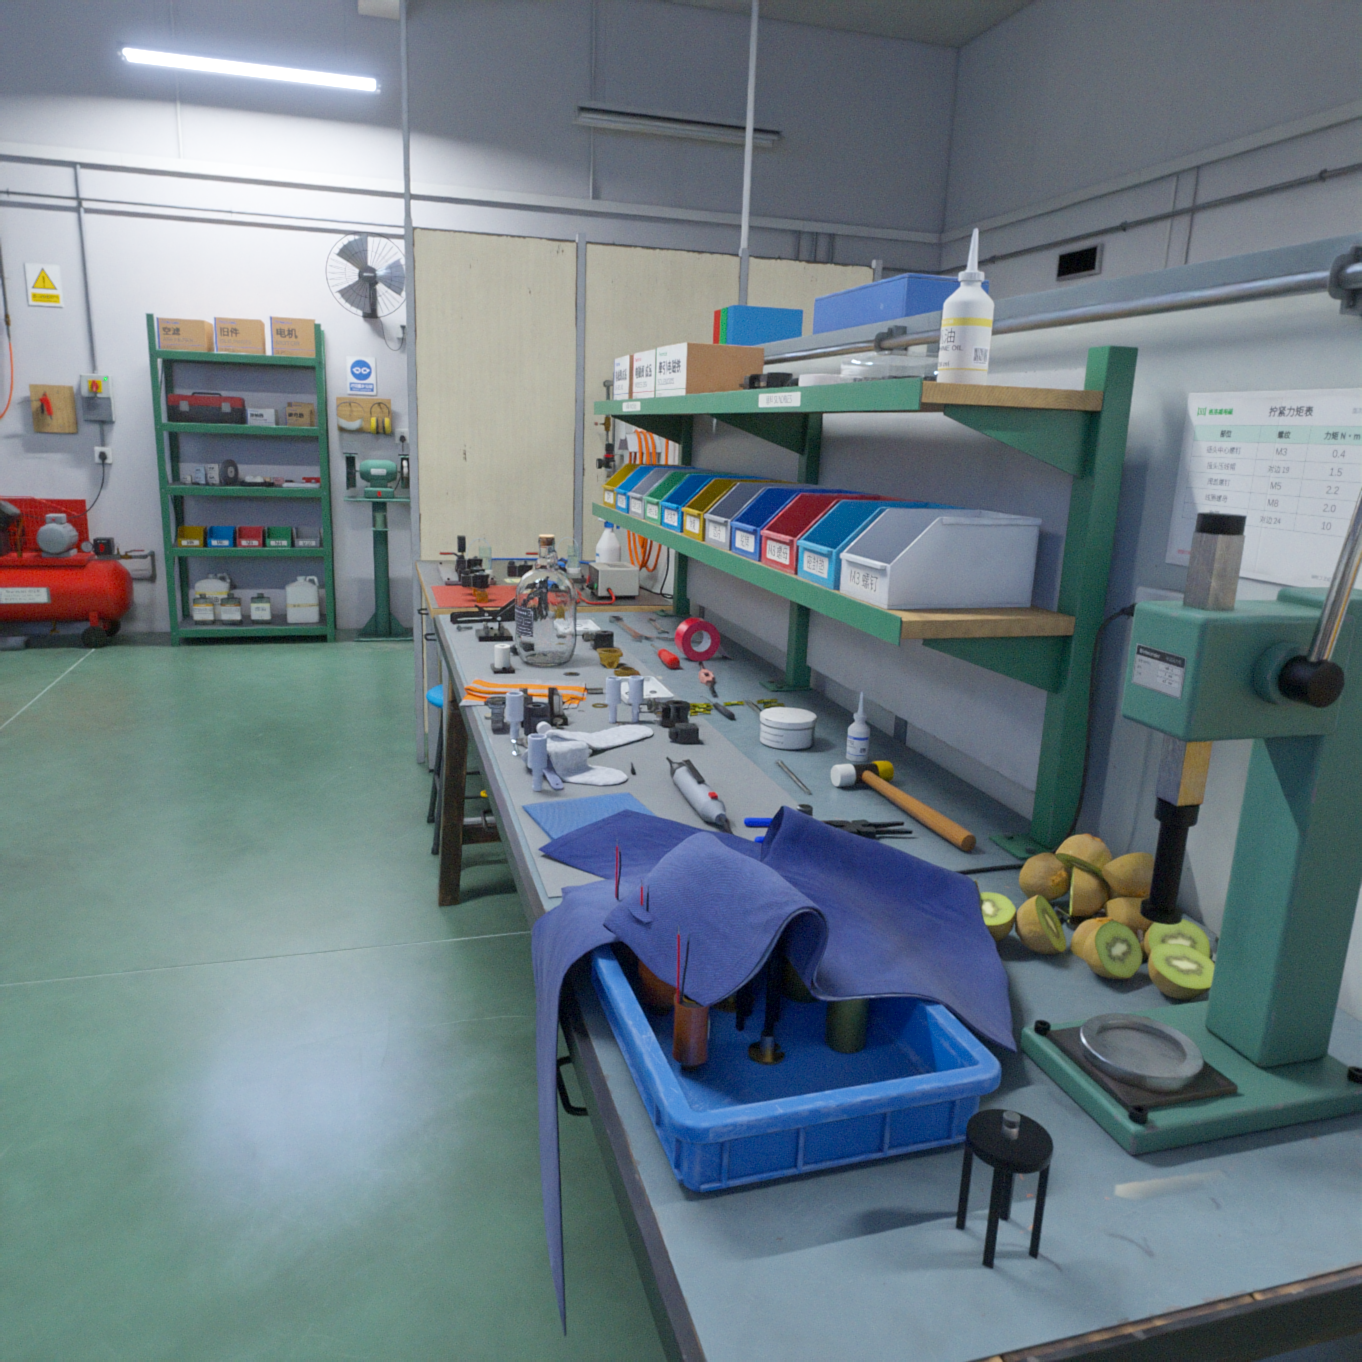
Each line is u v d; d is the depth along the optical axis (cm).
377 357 627.9
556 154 629.9
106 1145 189.0
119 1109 198.9
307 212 599.7
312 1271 162.8
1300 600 77.5
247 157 585.1
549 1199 104.9
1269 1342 63.7
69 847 316.4
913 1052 84.2
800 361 221.2
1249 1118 77.8
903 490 168.9
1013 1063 86.2
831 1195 70.5
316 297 611.1
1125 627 128.1
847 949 89.6
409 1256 166.4
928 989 83.9
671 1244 65.7
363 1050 220.2
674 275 391.0
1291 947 80.2
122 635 615.6
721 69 645.2
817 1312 61.0
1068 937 108.5
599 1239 171.3
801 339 219.6
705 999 80.0
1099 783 133.6
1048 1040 85.8
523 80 615.4
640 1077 80.1
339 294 589.0
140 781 374.8
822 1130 71.4
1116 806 130.7
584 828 129.7
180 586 623.2
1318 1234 68.6
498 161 621.7
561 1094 99.4
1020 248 626.9
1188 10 494.8
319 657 577.7
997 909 105.9
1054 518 131.8
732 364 211.3
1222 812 114.2
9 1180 179.6
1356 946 99.0
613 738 169.3
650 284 389.2
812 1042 86.0
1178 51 501.6
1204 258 490.2
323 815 349.1
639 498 236.7
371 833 335.5
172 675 526.7
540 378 385.9
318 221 598.7
